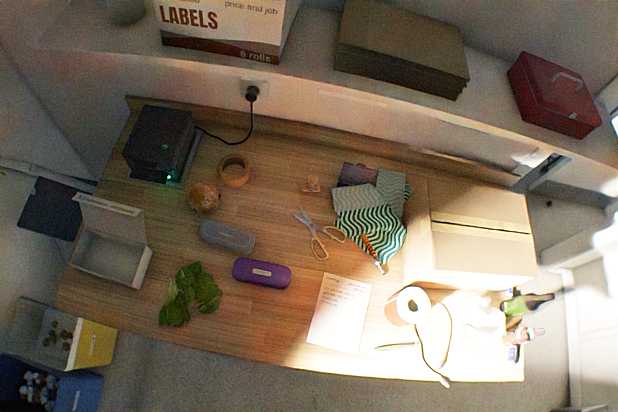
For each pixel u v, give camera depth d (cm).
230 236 95.6
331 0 70.5
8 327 113.4
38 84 107.6
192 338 86.0
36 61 96.3
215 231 95.7
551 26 62.4
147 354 157.2
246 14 52.4
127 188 102.6
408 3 67.6
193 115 113.3
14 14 77.4
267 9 50.9
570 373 172.2
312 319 92.1
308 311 93.2
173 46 61.2
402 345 90.6
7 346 105.8
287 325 90.9
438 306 97.8
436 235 85.5
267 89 100.4
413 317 85.3
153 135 97.6
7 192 108.4
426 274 85.8
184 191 104.7
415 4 67.4
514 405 162.9
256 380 159.1
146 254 90.3
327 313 93.3
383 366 88.4
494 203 92.4
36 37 86.3
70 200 115.9
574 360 172.5
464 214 89.4
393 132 109.3
